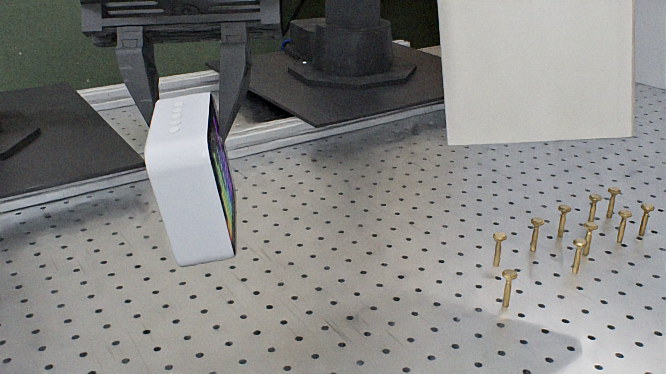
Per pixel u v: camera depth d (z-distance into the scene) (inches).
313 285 23.60
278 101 38.13
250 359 20.03
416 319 21.81
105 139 32.65
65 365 19.84
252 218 28.19
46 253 25.63
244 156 34.37
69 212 28.70
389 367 19.71
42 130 33.76
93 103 40.66
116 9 20.22
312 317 21.91
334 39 40.93
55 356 20.21
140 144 35.91
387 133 37.42
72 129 33.90
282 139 35.29
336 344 20.66
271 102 38.57
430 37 98.50
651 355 20.28
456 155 34.49
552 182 31.48
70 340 20.88
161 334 21.12
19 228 27.42
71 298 22.93
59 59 70.69
